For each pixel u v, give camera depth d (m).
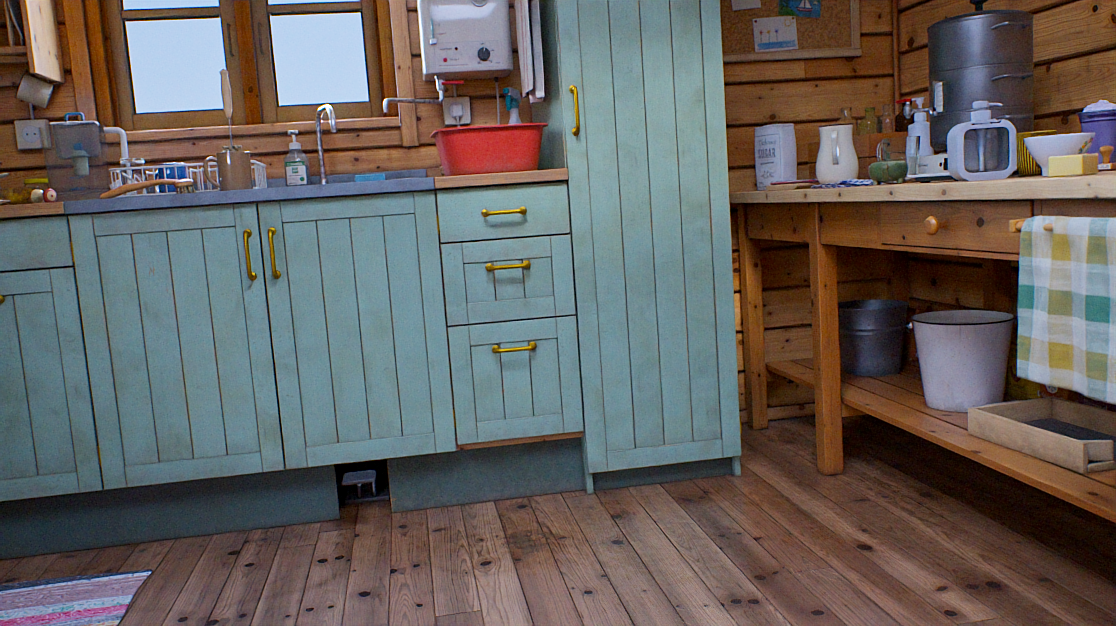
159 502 2.449
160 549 2.394
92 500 2.421
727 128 3.130
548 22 2.544
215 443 2.402
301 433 2.430
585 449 2.580
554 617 1.848
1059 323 1.485
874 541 2.117
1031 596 1.794
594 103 2.466
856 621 1.744
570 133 2.460
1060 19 2.407
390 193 2.404
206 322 2.366
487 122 2.994
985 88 2.223
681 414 2.598
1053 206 1.616
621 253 2.521
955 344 2.302
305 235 2.383
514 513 2.478
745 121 3.132
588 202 2.487
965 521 2.198
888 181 2.249
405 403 2.470
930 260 3.131
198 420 2.389
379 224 2.410
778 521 2.284
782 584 1.925
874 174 2.248
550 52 2.555
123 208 2.283
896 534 2.149
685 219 2.540
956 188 1.808
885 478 2.549
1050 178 1.548
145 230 2.315
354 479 2.384
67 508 2.414
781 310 3.225
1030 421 2.152
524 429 2.526
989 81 2.218
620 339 2.547
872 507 2.334
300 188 2.345
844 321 2.845
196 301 2.357
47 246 2.283
